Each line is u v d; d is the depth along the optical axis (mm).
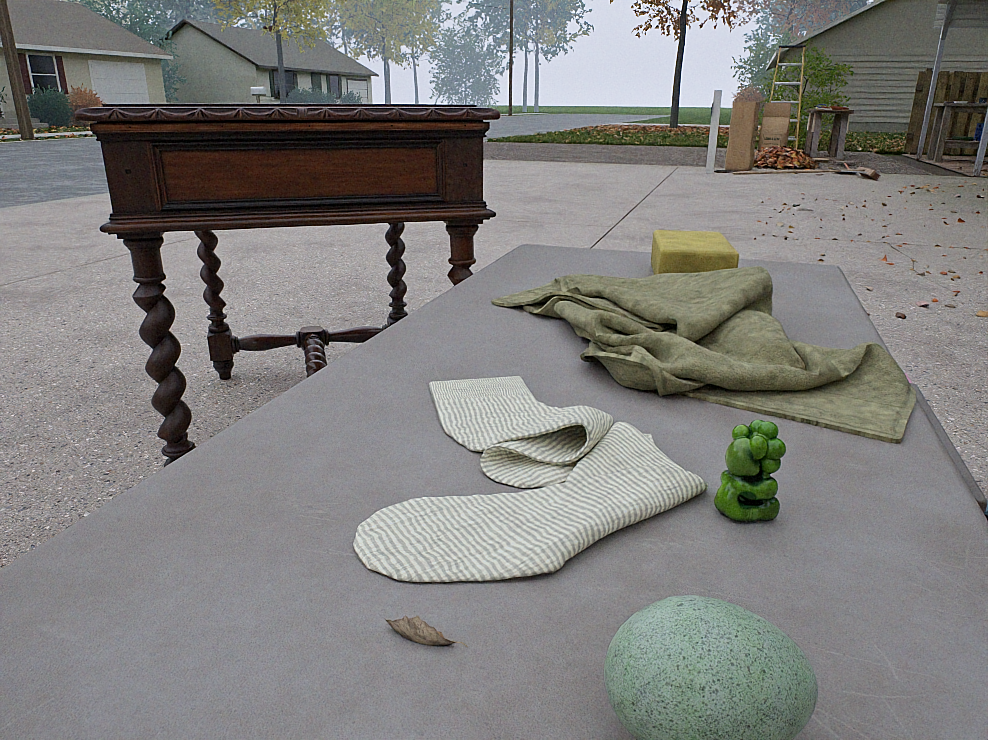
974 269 3614
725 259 905
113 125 1035
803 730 276
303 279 3299
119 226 1075
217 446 503
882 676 303
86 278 3300
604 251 1178
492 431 520
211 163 1096
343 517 418
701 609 254
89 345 2392
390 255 2105
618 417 554
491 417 543
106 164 1057
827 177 8241
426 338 737
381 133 1147
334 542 394
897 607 345
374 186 1176
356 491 446
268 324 2629
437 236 4379
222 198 1118
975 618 337
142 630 327
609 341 664
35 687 294
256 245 4076
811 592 356
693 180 7746
